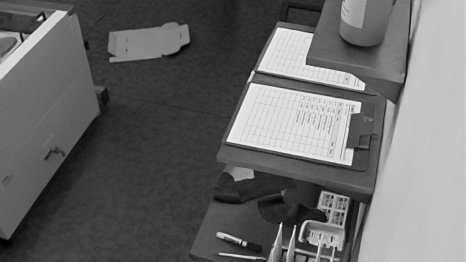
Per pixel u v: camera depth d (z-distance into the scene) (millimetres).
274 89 1257
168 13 4104
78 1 4279
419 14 797
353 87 1263
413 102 663
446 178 358
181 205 2692
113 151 2980
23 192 2439
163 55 3676
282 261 1078
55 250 2477
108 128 3122
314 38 896
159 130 3108
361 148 1110
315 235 1462
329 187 1120
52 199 2715
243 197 1568
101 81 3462
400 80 832
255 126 1161
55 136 2635
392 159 795
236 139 1131
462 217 288
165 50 3698
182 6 4183
